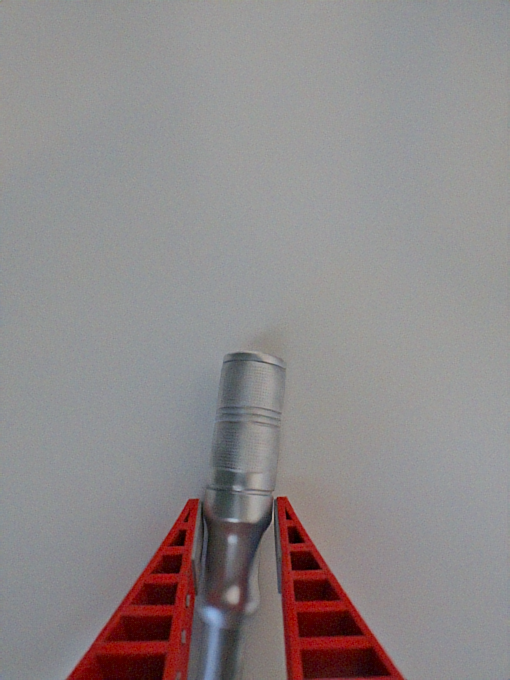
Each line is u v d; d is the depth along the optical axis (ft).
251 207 0.746
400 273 0.726
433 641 0.589
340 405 0.666
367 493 0.635
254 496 0.547
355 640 0.404
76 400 0.653
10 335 0.674
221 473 0.557
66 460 0.631
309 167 0.771
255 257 0.723
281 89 0.812
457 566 0.614
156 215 0.736
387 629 0.591
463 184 0.775
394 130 0.798
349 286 0.716
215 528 0.547
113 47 0.823
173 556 0.501
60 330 0.679
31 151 0.758
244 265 0.719
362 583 0.604
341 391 0.672
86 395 0.656
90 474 0.627
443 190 0.770
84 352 0.672
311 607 0.436
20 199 0.734
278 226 0.739
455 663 0.583
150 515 0.617
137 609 0.436
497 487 0.644
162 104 0.793
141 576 0.471
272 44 0.839
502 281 0.729
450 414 0.669
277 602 0.594
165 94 0.799
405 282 0.722
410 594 0.603
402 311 0.709
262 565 0.606
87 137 0.770
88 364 0.668
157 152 0.767
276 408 0.589
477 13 0.882
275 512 0.559
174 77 0.810
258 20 0.853
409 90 0.823
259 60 0.827
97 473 0.628
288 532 0.539
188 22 0.845
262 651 0.579
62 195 0.739
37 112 0.779
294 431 0.654
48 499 0.616
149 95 0.797
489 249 0.744
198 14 0.851
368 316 0.704
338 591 0.451
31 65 0.806
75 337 0.677
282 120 0.794
